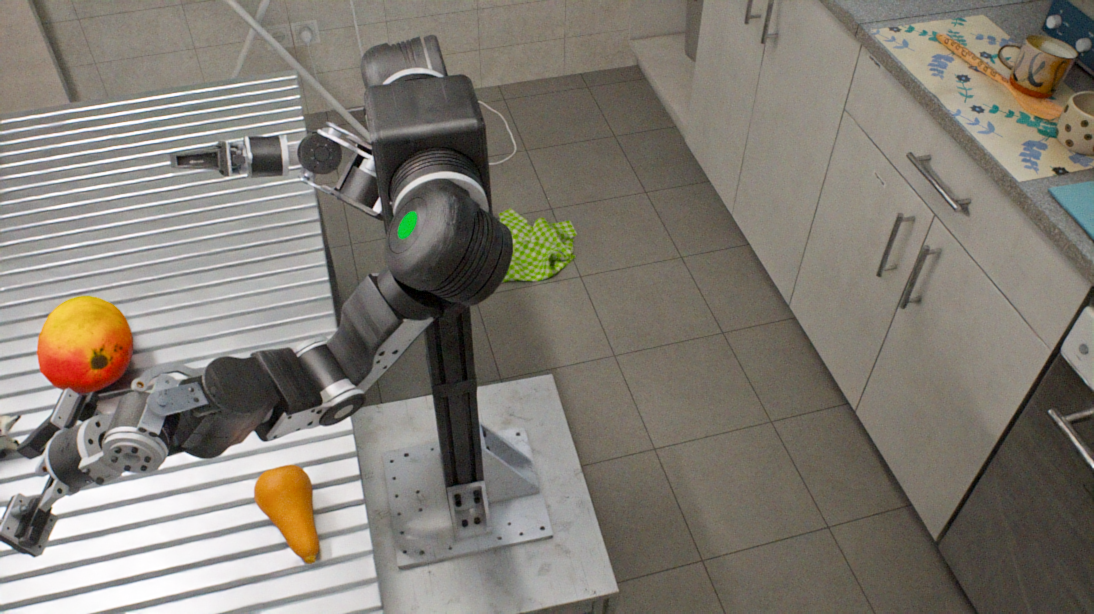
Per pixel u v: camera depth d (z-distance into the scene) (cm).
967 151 152.5
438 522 148.1
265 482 106.9
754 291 252.3
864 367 203.3
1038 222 139.4
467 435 137.5
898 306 186.0
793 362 234.8
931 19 177.8
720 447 216.6
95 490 113.2
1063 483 146.5
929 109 160.2
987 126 152.9
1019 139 150.5
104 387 124.5
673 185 283.9
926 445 184.9
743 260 260.9
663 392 227.9
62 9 262.6
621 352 236.9
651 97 317.2
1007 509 161.8
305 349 98.6
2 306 135.4
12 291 137.1
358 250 263.1
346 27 291.2
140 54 278.8
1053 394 145.1
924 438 185.1
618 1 310.9
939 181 164.6
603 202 278.2
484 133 95.9
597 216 273.7
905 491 196.0
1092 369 135.3
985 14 179.6
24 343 129.9
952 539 180.5
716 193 281.4
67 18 264.9
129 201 151.7
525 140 299.6
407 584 141.6
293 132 165.7
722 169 258.8
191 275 139.6
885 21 177.0
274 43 261.3
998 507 164.3
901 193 176.9
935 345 175.5
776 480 210.3
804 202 215.8
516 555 145.2
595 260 260.6
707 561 196.2
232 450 117.5
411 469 155.0
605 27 316.8
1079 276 135.9
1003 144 149.5
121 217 148.9
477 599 140.0
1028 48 154.2
